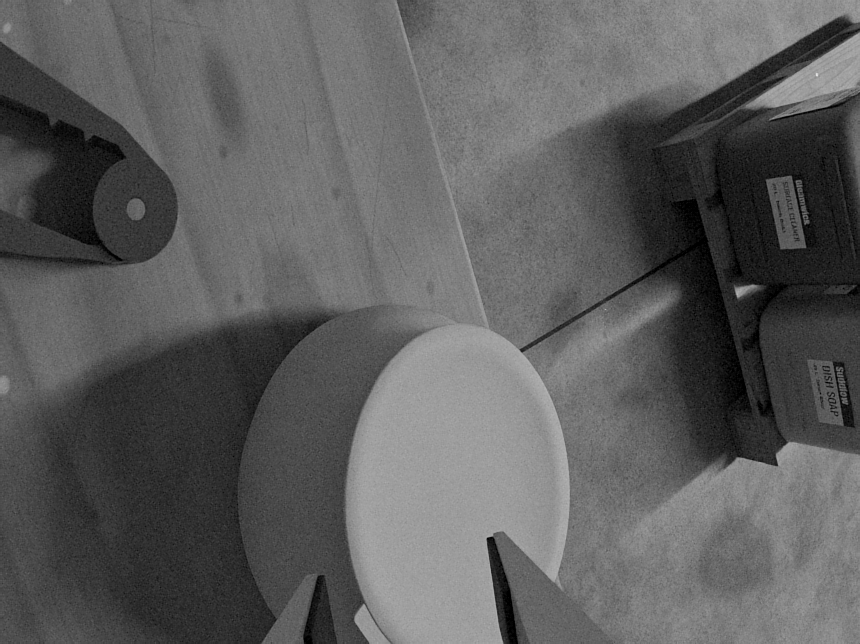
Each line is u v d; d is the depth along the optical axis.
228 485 0.292
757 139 1.317
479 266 1.334
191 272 0.284
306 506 0.240
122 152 0.253
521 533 0.271
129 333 0.274
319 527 0.238
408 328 0.267
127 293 0.274
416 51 1.274
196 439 0.286
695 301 1.560
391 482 0.240
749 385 1.513
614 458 1.474
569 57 1.411
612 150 1.458
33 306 0.259
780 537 1.702
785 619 1.723
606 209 1.453
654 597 1.531
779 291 1.510
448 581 0.250
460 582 0.253
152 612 0.279
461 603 0.252
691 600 1.578
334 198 0.309
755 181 1.333
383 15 0.316
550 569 0.274
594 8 1.435
